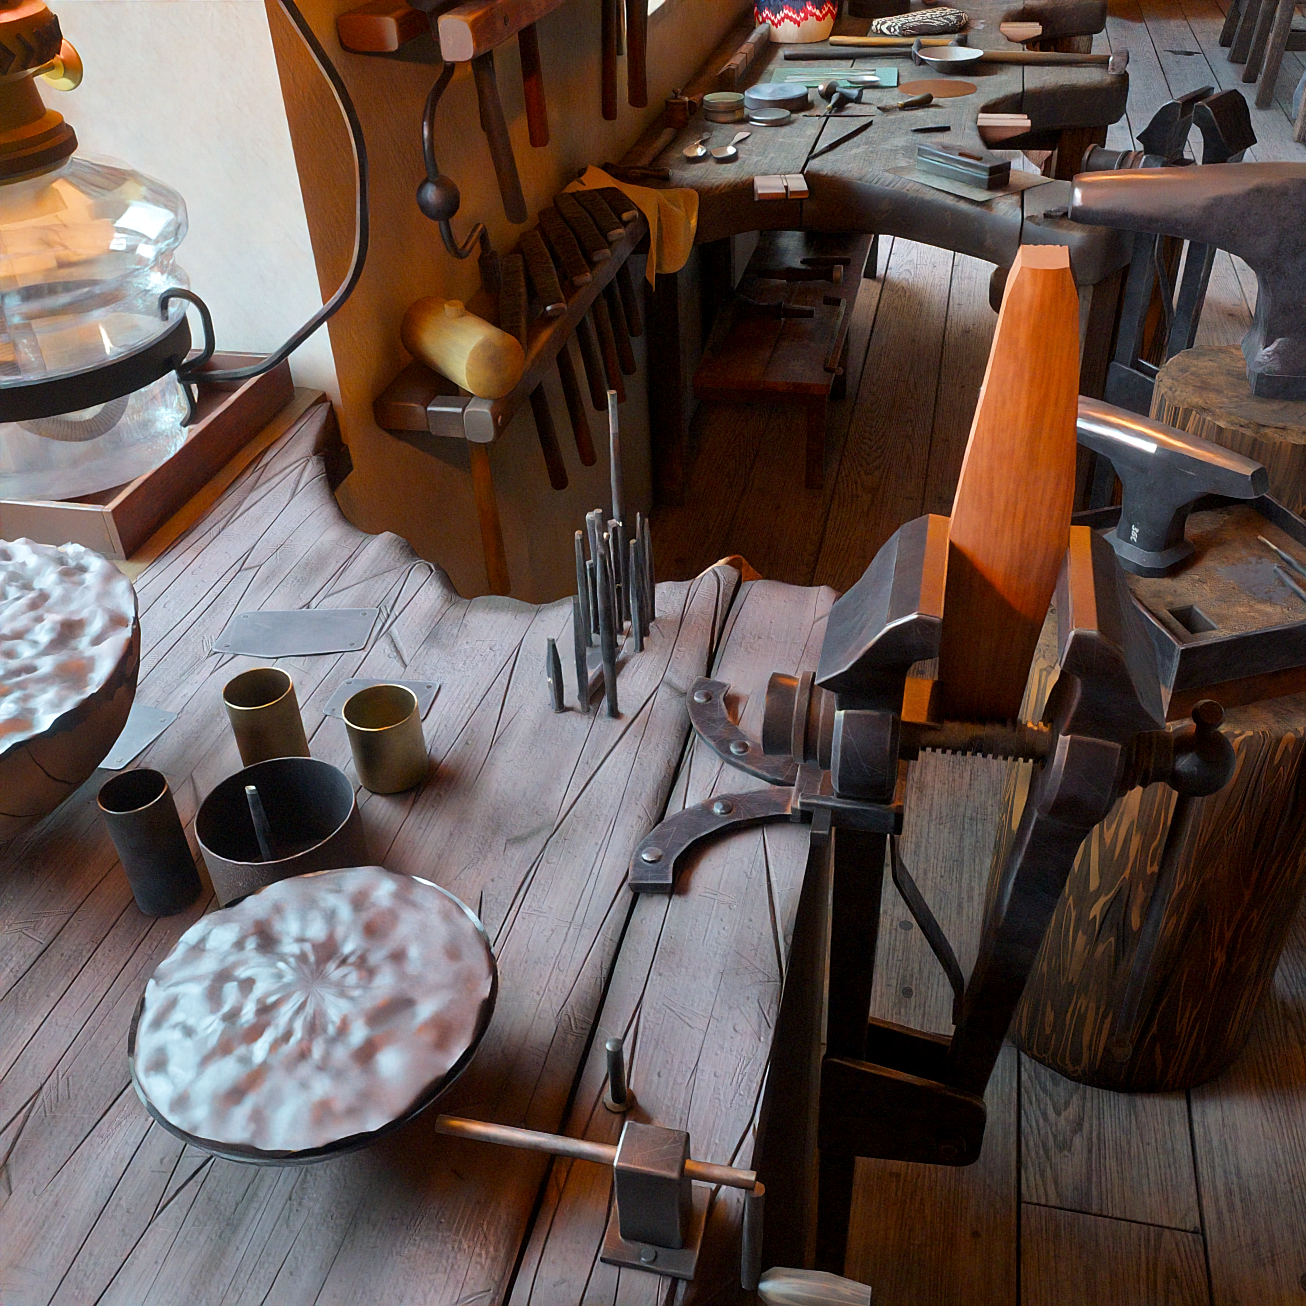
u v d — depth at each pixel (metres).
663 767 0.876
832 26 3.303
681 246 2.156
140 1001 0.637
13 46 0.460
